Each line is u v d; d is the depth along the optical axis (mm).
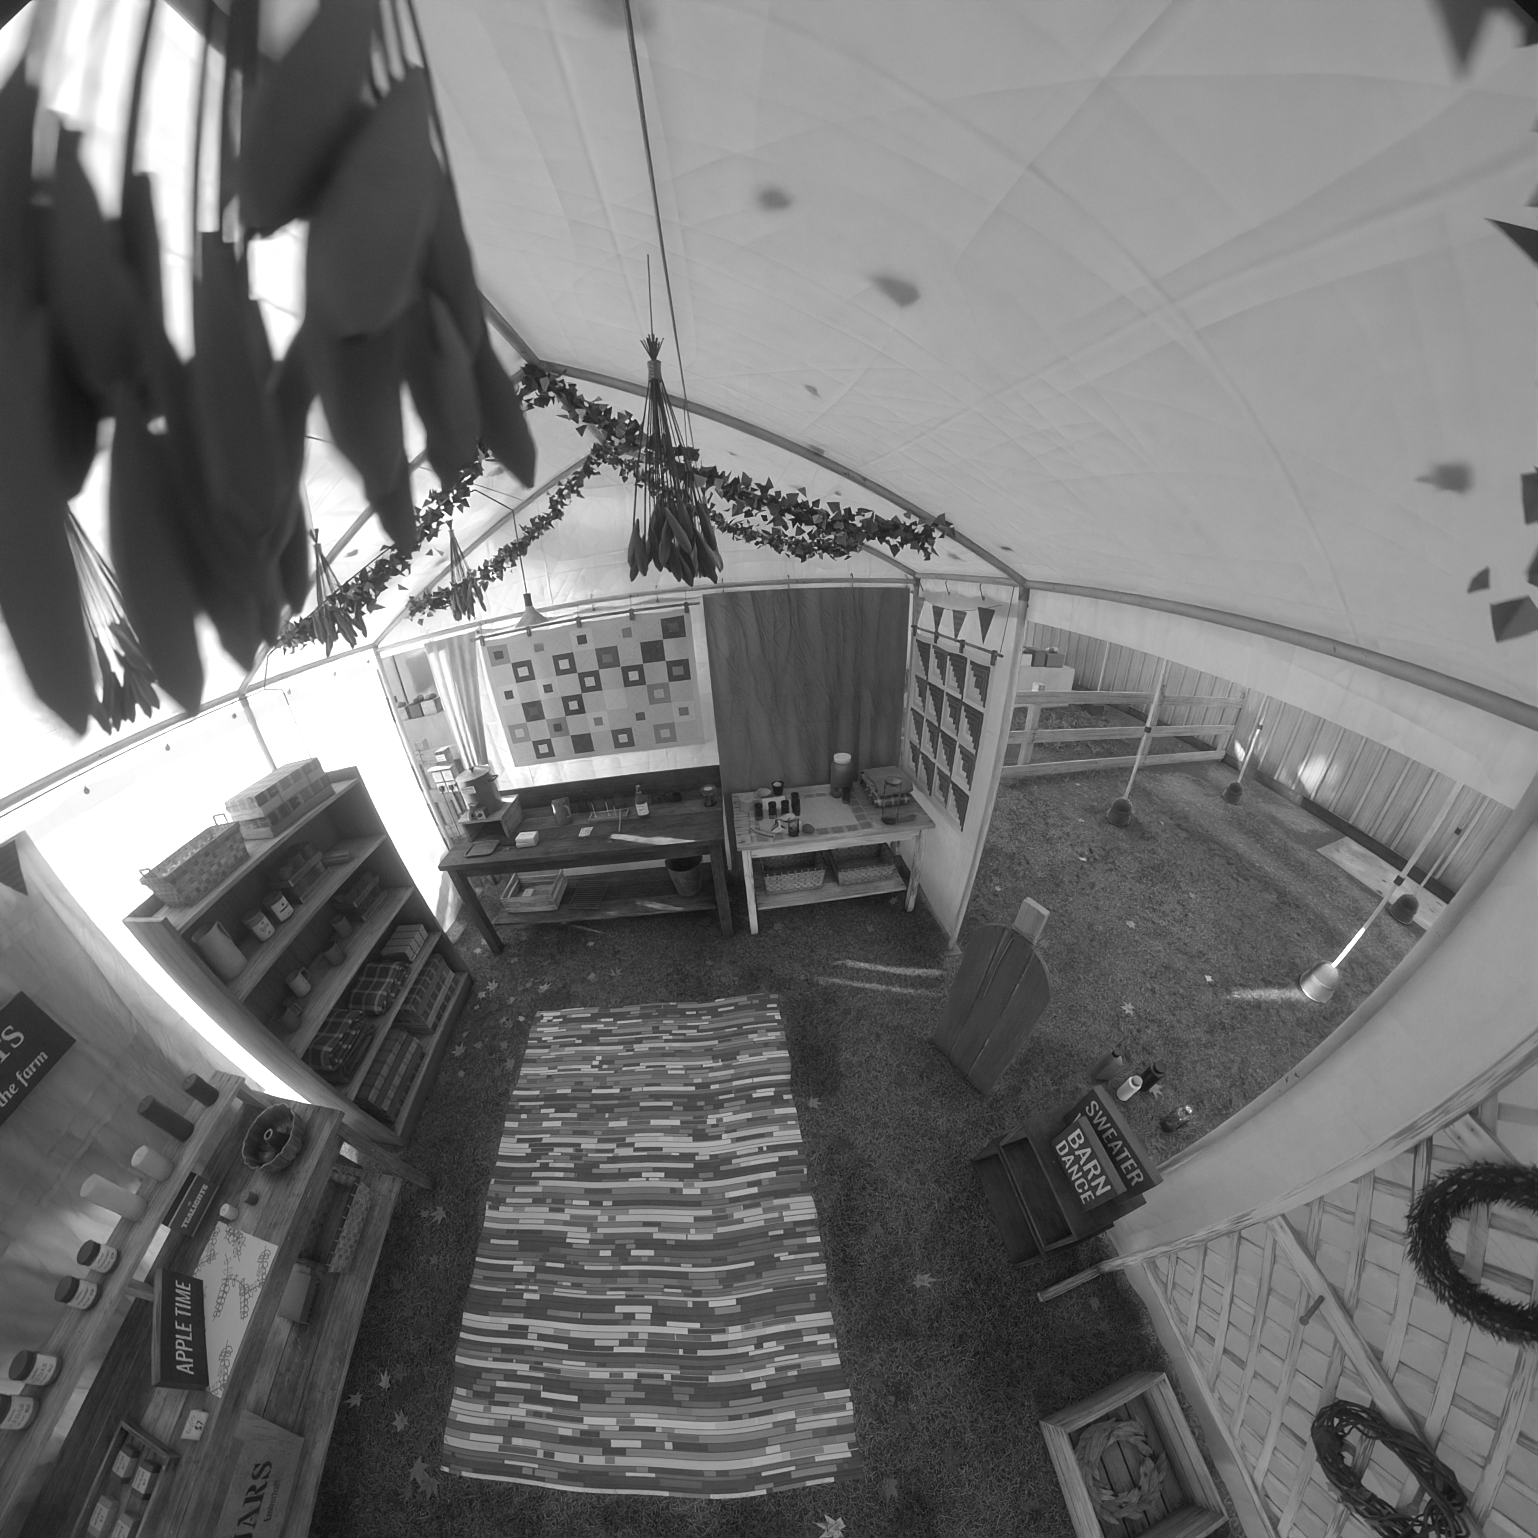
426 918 2136
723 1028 2221
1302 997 1683
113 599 383
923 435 789
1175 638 923
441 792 2821
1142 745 3273
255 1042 966
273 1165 723
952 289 339
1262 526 409
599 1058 2046
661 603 2397
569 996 2398
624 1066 2011
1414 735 360
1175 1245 704
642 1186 1487
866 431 893
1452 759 294
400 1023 1897
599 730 2669
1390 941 1736
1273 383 202
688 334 661
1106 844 3386
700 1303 1084
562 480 1953
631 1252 1239
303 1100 1268
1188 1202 787
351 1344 604
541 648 2346
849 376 661
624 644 2419
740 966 2600
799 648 2576
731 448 1421
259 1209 627
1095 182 128
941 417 679
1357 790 2832
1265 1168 584
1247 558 507
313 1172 798
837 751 2984
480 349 83
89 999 474
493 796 2407
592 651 2411
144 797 780
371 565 1365
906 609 2517
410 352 61
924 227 258
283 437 61
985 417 608
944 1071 1903
